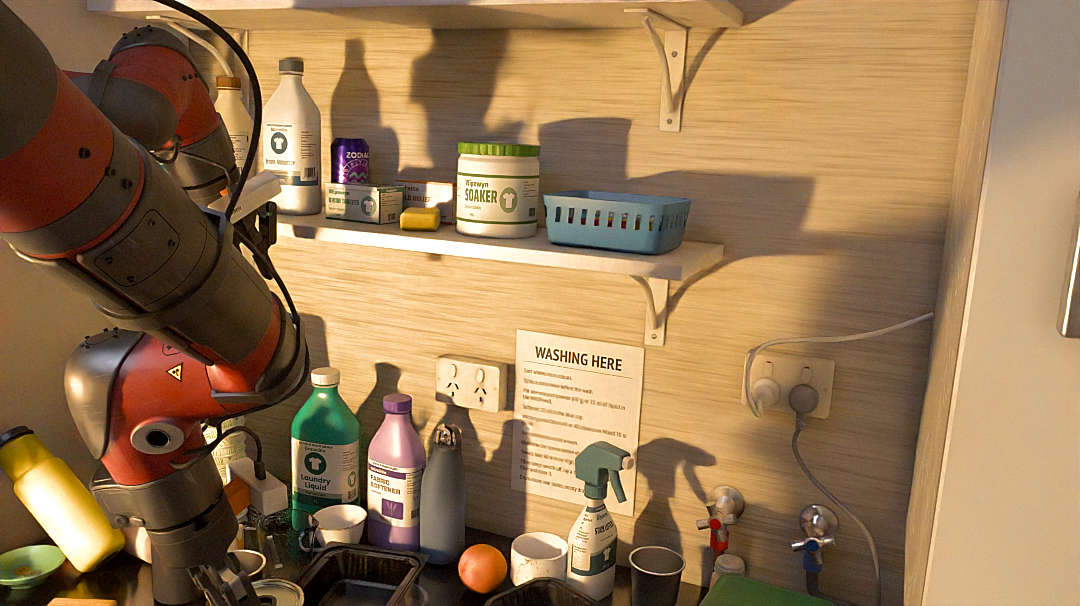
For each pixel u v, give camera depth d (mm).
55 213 444
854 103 1079
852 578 1179
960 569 640
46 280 1300
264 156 1286
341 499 1347
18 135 400
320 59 1396
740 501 1220
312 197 1293
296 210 1282
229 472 861
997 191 589
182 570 1151
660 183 1198
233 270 588
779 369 1139
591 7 996
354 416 1358
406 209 1202
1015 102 576
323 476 1341
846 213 1104
